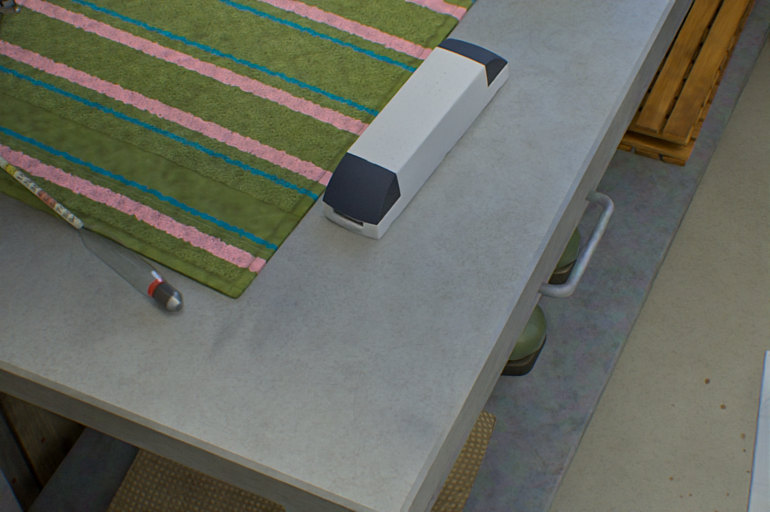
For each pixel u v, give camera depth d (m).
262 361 1.031
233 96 1.192
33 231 1.119
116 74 1.216
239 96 1.192
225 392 1.016
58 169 1.152
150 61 1.224
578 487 1.910
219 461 0.996
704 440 1.943
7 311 1.073
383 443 0.983
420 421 0.992
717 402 1.979
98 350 1.046
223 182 1.134
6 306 1.076
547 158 1.135
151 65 1.221
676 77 2.032
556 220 1.098
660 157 2.021
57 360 1.042
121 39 1.243
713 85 2.037
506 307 1.048
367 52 1.215
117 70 1.219
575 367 1.812
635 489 1.904
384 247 1.089
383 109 1.122
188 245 1.096
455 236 1.092
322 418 0.998
